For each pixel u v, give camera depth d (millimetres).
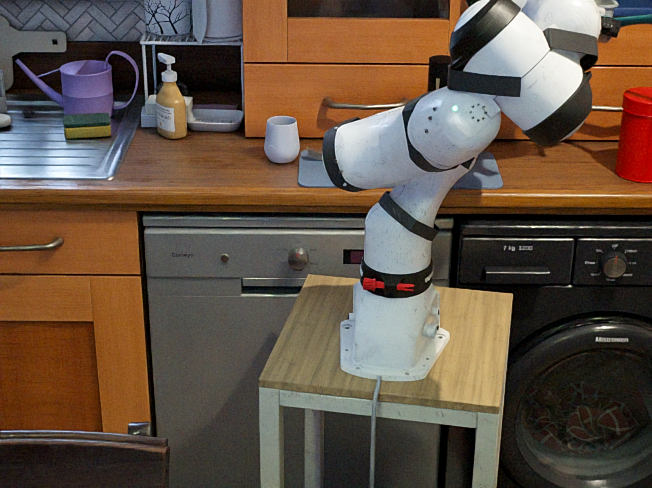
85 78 2495
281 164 2317
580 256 2232
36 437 1575
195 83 2727
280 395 1892
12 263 2277
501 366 1926
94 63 2589
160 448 1556
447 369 1916
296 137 2307
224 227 2251
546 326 2310
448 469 2447
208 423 2427
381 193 2196
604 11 2109
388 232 1884
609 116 2421
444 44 2357
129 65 2709
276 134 2288
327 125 2431
